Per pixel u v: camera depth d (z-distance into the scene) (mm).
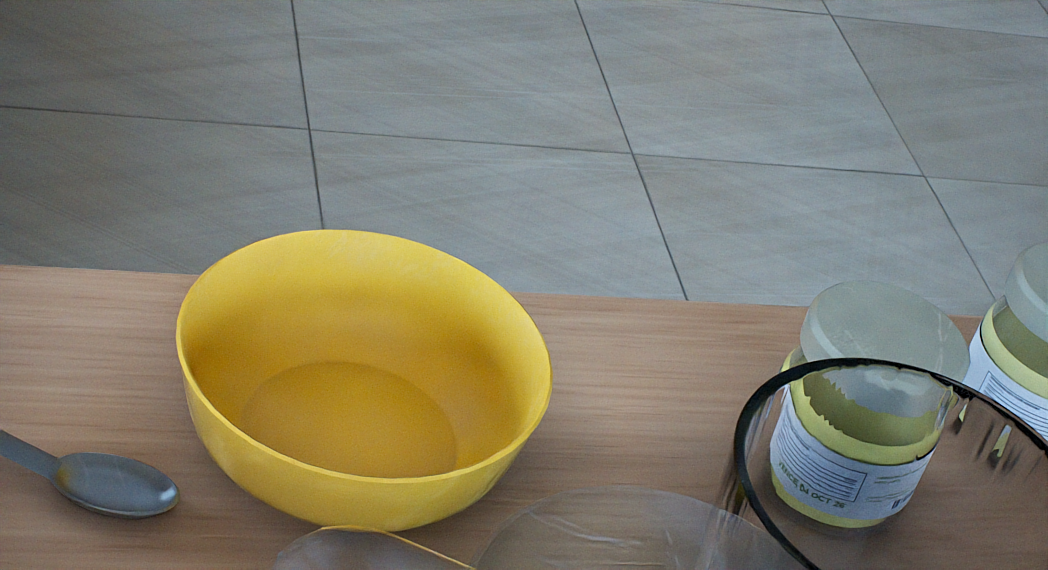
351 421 582
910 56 2850
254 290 587
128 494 542
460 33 2595
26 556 516
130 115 2257
